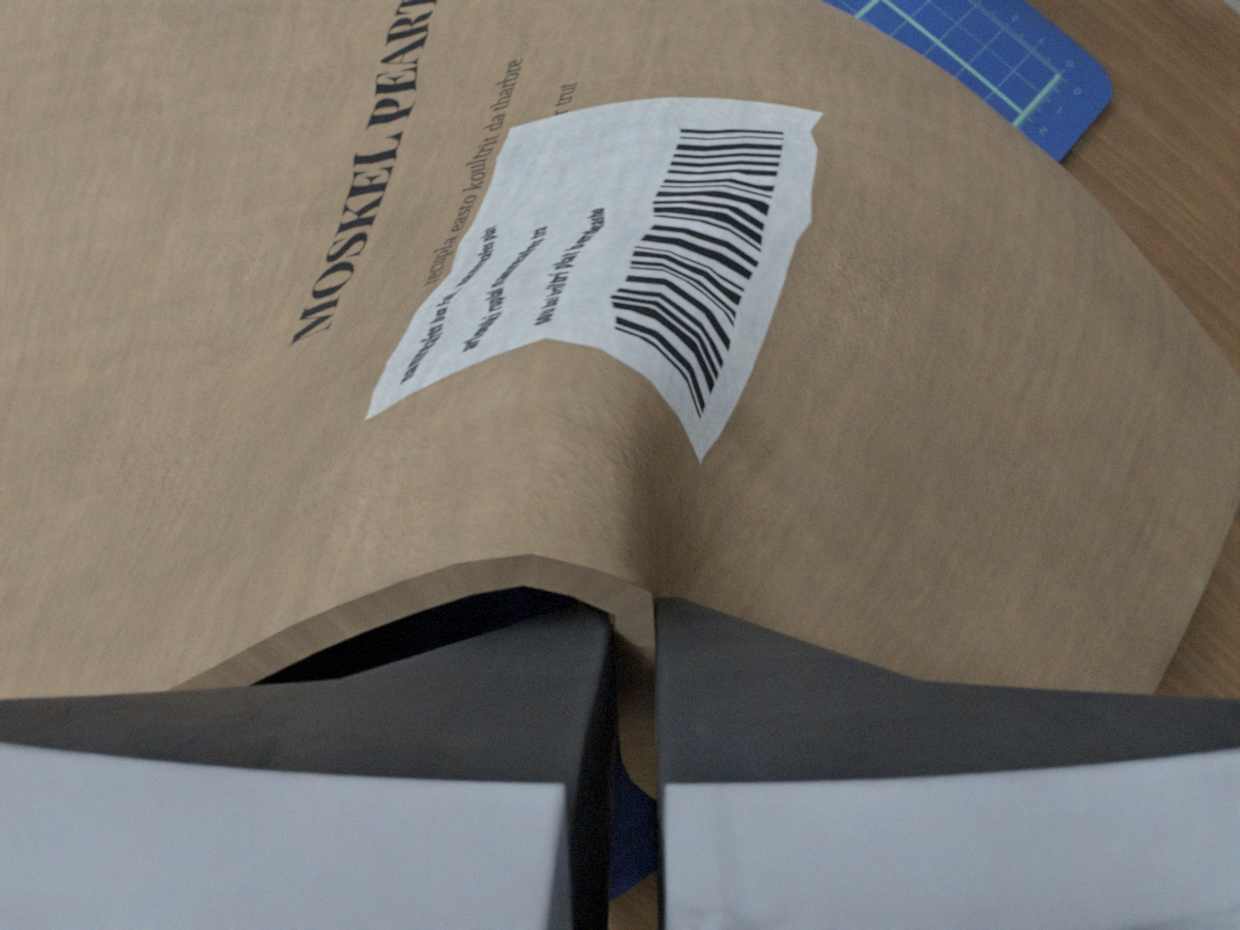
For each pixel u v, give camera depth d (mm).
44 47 182
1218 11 261
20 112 180
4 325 170
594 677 64
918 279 140
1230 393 177
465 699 58
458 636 176
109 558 127
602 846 68
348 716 53
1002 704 54
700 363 112
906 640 136
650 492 98
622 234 124
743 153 138
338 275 152
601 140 147
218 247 165
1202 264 238
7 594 134
